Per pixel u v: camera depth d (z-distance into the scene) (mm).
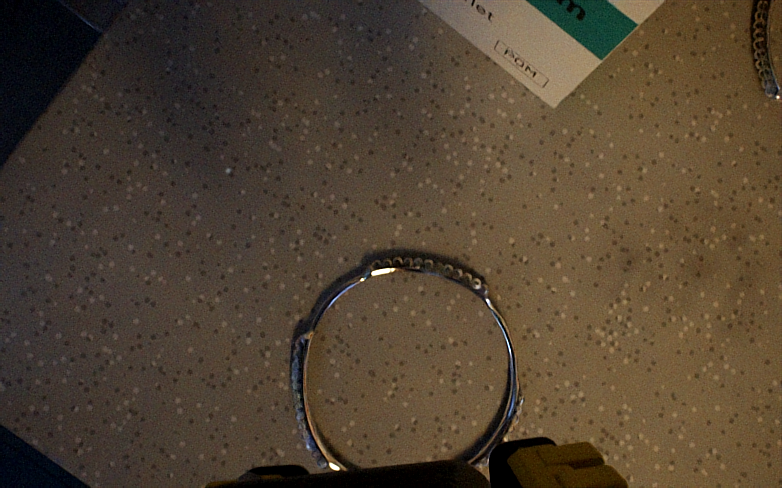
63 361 228
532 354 237
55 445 227
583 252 239
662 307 240
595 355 238
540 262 238
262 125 235
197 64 235
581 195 240
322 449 227
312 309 233
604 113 242
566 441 236
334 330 233
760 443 240
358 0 239
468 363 235
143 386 229
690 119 243
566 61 205
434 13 240
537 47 210
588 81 242
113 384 229
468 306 236
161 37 234
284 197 234
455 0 220
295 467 141
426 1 236
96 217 231
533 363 237
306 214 235
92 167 231
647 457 237
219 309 232
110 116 232
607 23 174
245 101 235
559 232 239
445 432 234
